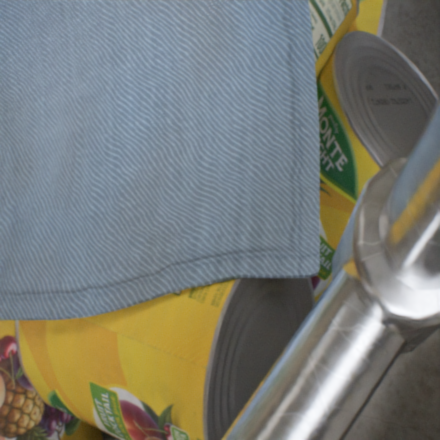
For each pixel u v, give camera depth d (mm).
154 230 361
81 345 363
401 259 196
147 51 383
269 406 216
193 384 331
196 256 345
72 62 404
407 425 325
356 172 399
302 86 373
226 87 378
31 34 420
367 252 211
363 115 404
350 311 219
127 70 385
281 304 363
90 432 445
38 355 380
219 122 374
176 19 382
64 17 404
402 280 205
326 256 423
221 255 342
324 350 217
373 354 218
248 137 369
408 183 177
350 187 403
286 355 222
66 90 407
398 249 195
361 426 324
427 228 173
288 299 366
